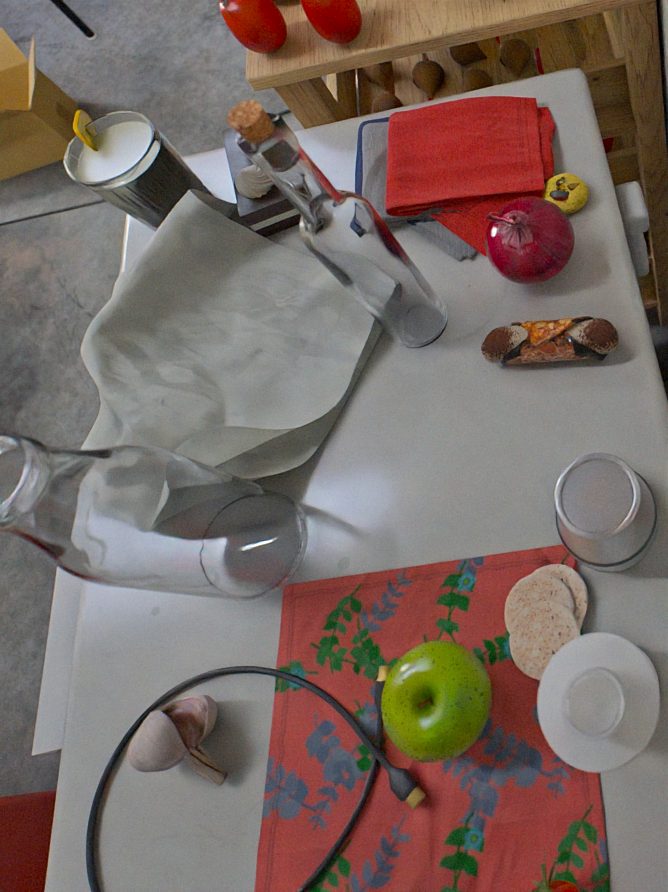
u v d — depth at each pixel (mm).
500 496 603
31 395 1658
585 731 341
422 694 488
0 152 1882
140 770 502
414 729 475
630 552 537
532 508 596
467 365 658
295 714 544
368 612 571
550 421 628
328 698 542
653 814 498
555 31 1060
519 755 519
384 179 730
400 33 780
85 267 1802
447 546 589
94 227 1855
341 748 531
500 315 677
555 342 623
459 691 479
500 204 716
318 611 575
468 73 993
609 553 519
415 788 507
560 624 541
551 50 1044
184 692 559
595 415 626
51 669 594
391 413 644
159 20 2176
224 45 2104
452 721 474
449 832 501
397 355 669
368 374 663
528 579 560
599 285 681
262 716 547
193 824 520
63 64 2130
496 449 621
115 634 583
